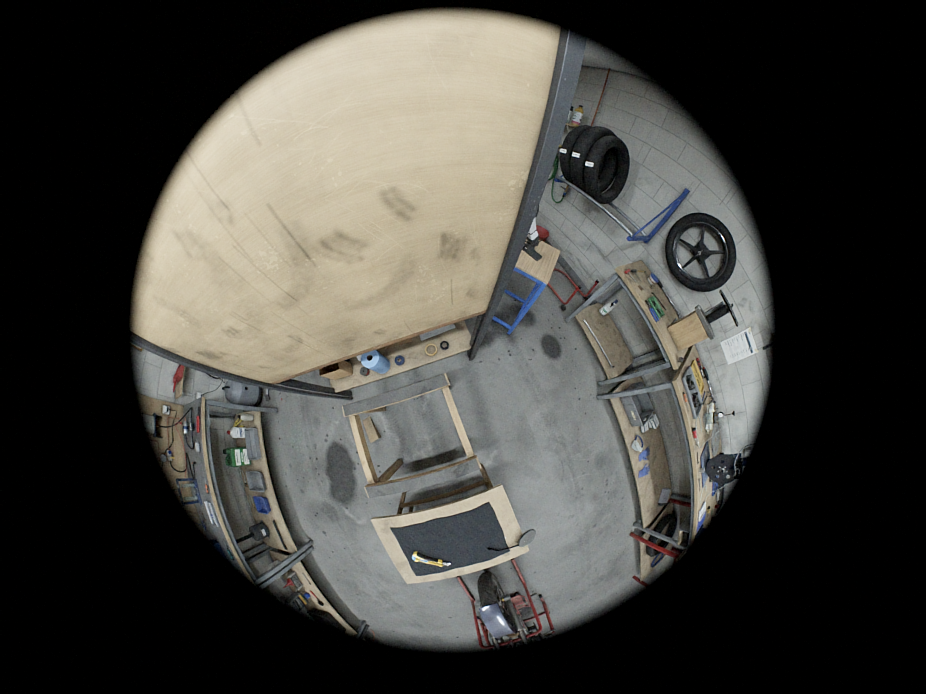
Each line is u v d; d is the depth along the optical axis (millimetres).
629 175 744
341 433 1268
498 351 1610
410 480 691
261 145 69
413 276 421
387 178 199
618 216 1065
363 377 1227
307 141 102
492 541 552
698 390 492
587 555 620
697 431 396
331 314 415
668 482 681
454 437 1297
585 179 827
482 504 663
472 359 1553
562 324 1731
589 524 816
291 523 747
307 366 606
